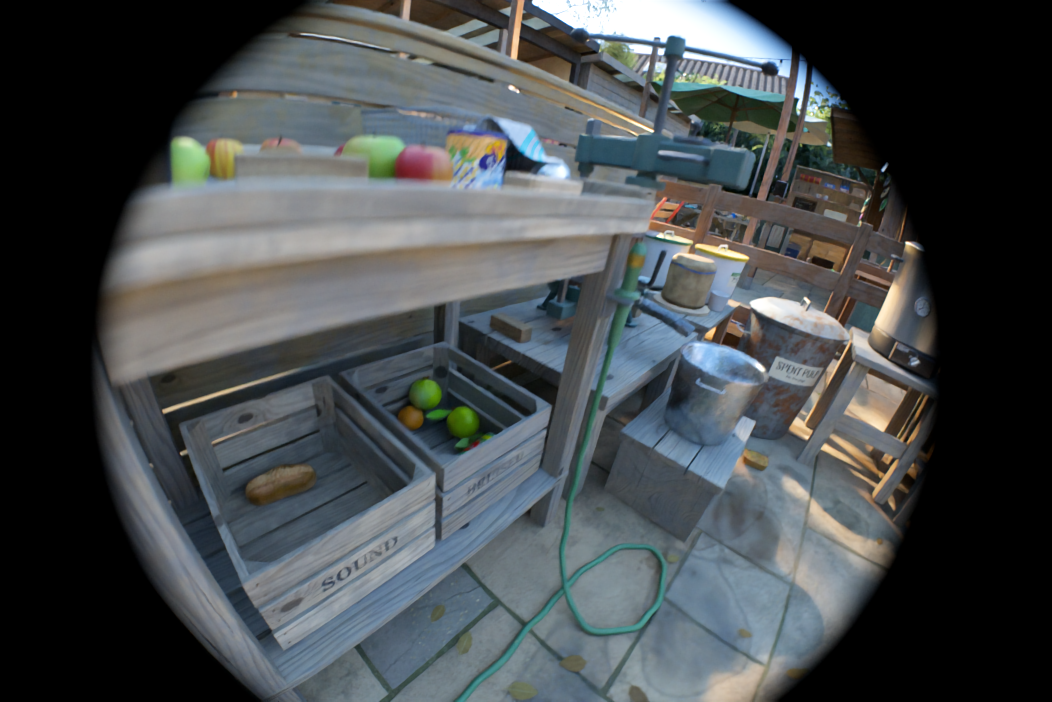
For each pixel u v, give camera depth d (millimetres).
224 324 262
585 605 855
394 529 594
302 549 461
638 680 708
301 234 249
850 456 1518
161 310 225
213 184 198
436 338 1116
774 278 5416
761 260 1838
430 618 782
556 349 1106
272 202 225
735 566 984
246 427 718
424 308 1165
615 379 989
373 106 5288
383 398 970
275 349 866
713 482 926
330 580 524
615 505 1148
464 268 424
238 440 714
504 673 701
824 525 1141
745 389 936
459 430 963
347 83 723
